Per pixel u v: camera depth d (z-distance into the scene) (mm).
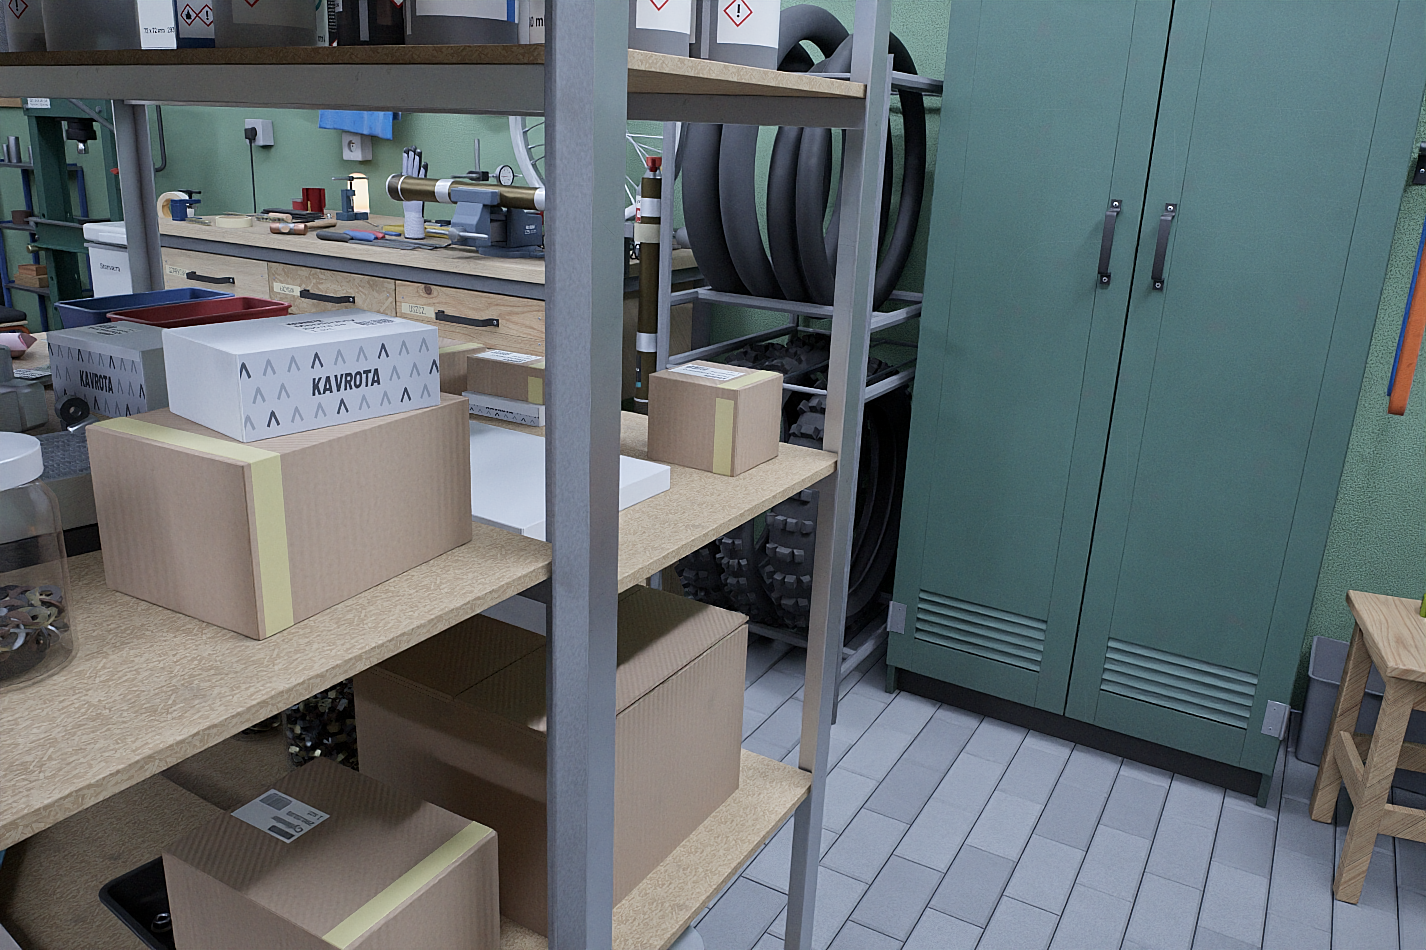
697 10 908
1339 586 2350
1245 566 1978
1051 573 2176
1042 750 2264
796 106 1031
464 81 695
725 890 1805
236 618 581
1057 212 2006
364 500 631
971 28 2007
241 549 565
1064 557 2154
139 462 587
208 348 587
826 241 2598
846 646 2686
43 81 941
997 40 1988
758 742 2243
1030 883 1845
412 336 651
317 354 605
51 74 932
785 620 2399
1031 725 2330
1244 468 1940
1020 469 2159
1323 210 1782
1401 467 2235
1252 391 1904
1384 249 1749
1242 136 1818
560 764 746
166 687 527
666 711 1012
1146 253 1942
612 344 706
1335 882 1842
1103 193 1956
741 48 907
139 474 590
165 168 4150
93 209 4467
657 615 1120
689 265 2812
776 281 2310
